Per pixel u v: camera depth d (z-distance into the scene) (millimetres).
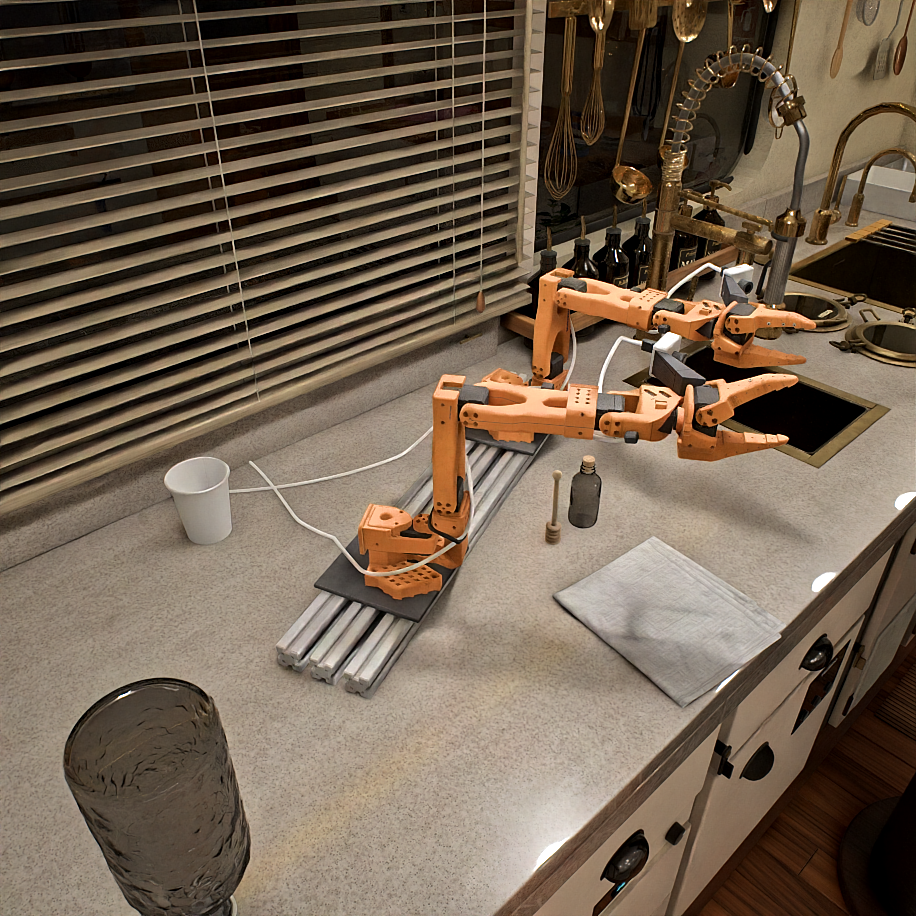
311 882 669
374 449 1213
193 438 1096
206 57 4302
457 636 899
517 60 1257
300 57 966
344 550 946
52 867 679
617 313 977
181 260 4451
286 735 790
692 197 1329
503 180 1293
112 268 906
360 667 828
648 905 1048
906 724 1881
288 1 4555
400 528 895
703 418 728
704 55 2809
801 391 1385
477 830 707
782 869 1600
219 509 1009
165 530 1055
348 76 1014
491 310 1368
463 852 691
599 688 837
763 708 1019
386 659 841
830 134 2118
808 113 1990
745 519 1070
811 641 1047
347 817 718
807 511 1084
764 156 1945
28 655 876
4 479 934
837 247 1941
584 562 1001
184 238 4624
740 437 761
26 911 648
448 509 840
